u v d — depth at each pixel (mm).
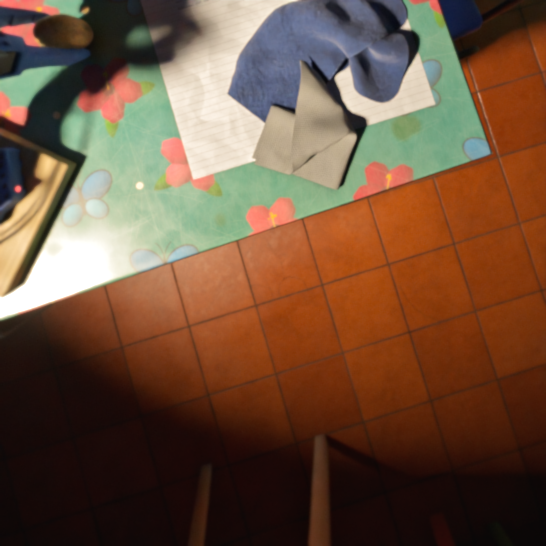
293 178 351
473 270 1085
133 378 1068
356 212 1092
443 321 1078
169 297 1079
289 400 1066
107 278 346
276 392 1067
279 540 1049
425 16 358
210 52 356
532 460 1061
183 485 1055
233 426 1063
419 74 355
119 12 358
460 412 1066
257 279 1082
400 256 1086
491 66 1113
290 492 1055
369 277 1083
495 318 1079
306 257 1085
